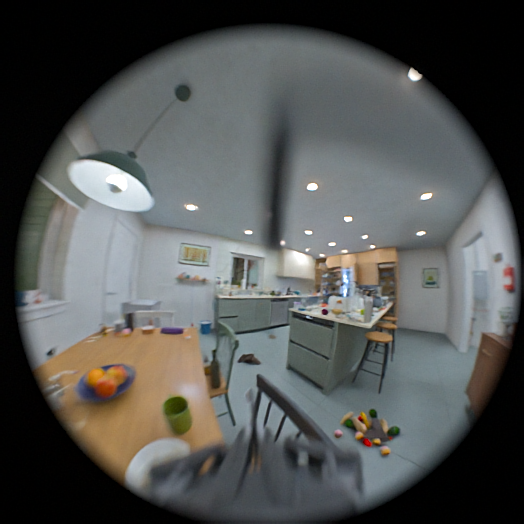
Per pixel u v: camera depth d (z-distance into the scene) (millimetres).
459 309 1145
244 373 1425
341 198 1455
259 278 4012
